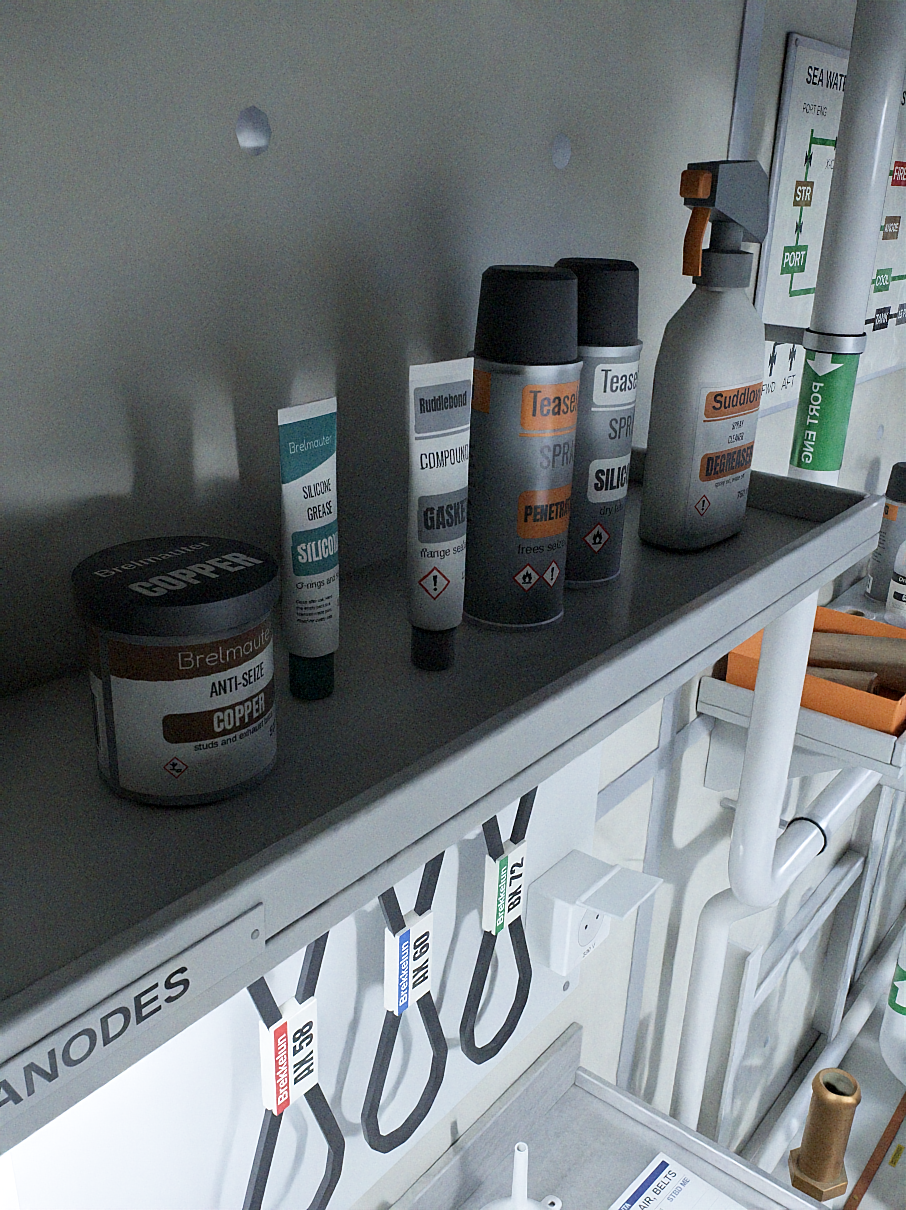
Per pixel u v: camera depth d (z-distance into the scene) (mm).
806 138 1111
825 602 1597
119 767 457
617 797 1178
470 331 772
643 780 1222
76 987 318
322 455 524
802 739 1220
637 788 1215
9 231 489
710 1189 1136
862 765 1183
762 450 1255
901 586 1501
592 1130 1207
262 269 609
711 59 937
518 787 498
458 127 706
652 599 707
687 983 1553
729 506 807
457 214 728
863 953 2541
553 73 769
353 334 680
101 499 565
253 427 635
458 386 554
